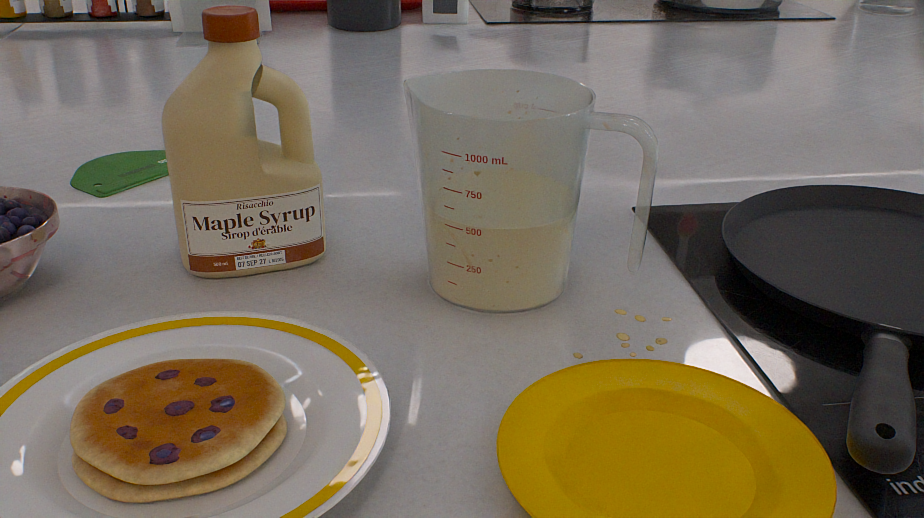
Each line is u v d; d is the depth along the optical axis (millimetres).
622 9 1561
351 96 1065
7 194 652
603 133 956
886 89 1134
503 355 558
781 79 1170
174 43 1292
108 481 423
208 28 584
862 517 433
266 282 639
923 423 496
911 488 447
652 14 1526
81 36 1321
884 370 476
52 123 954
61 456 452
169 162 606
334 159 870
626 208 773
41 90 1065
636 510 425
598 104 1053
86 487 431
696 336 583
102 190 779
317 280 644
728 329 585
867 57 1288
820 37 1403
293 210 634
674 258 677
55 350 554
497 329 586
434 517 428
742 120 1006
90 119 969
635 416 492
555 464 448
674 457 461
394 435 484
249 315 558
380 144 911
